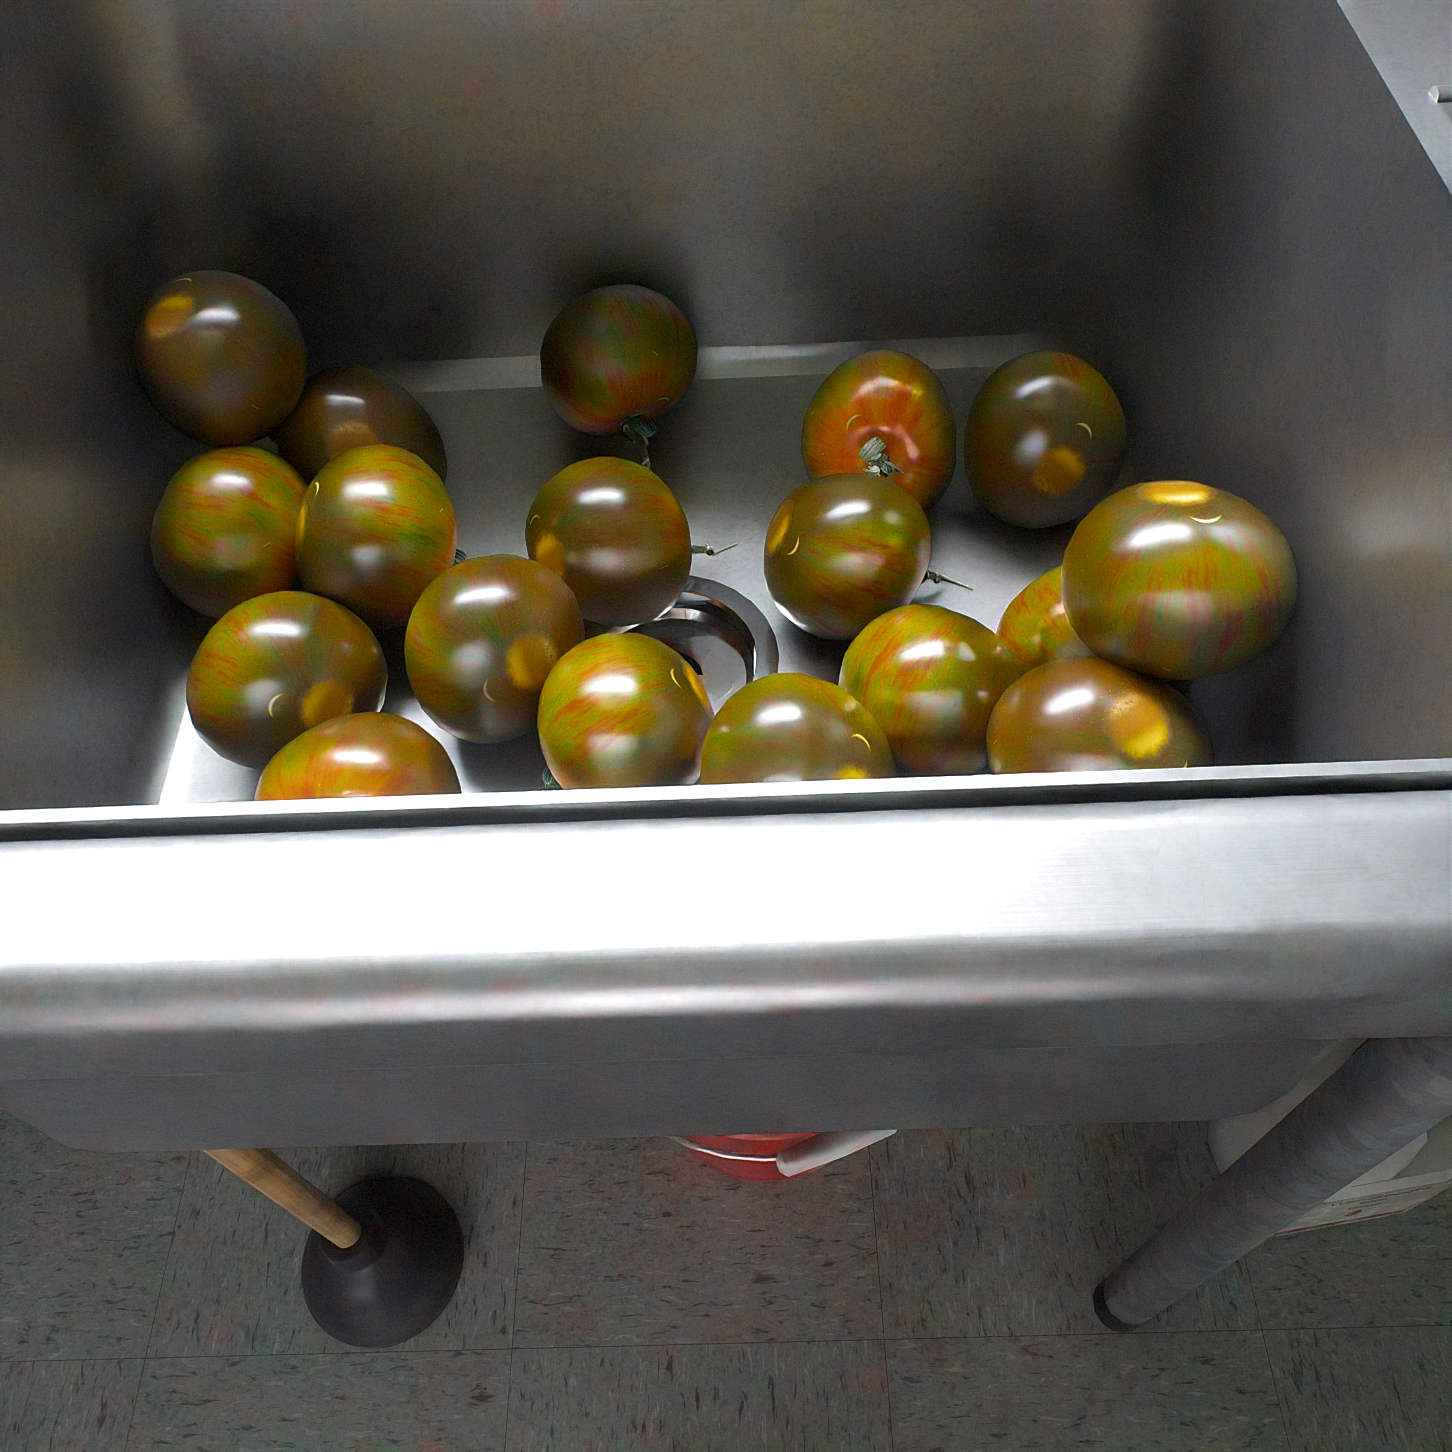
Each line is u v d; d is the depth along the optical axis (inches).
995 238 26.92
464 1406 39.19
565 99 24.20
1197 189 22.54
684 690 20.78
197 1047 9.96
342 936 9.70
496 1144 43.77
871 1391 38.95
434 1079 16.12
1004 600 25.24
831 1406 38.77
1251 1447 37.69
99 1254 42.24
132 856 10.22
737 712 19.59
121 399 23.63
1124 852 9.83
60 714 21.16
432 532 23.09
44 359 21.08
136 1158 44.02
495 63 23.60
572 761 20.29
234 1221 42.66
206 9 22.70
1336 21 17.13
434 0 22.64
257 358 23.35
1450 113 16.21
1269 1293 40.05
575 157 25.20
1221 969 9.38
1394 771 10.19
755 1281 40.89
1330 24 17.30
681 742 20.42
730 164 25.39
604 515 22.85
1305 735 18.94
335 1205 35.97
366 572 22.64
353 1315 38.83
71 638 21.59
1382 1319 39.49
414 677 22.14
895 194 26.01
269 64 23.54
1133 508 18.66
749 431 28.33
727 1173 42.38
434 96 24.11
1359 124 16.60
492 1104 17.03
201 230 25.88
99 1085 16.09
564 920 9.70
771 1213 42.08
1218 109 21.42
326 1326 39.72
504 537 26.81
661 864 9.94
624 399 26.48
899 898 9.69
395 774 19.80
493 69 23.70
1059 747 18.55
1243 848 9.81
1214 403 22.11
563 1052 10.21
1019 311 28.50
